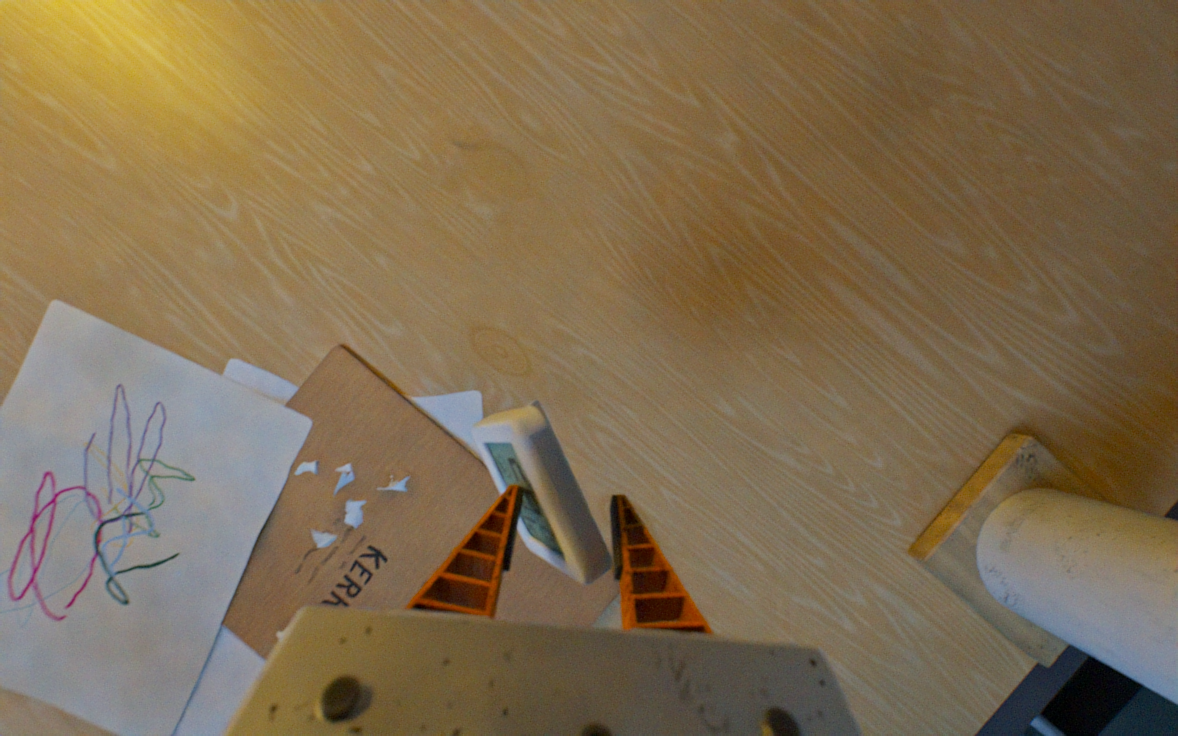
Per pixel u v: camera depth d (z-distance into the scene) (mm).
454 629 85
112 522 332
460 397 331
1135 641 225
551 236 330
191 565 327
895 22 329
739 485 332
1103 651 244
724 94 329
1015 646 334
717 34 329
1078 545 258
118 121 329
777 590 333
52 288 331
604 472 332
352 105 329
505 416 150
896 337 331
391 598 329
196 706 333
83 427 330
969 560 315
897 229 330
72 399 331
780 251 331
